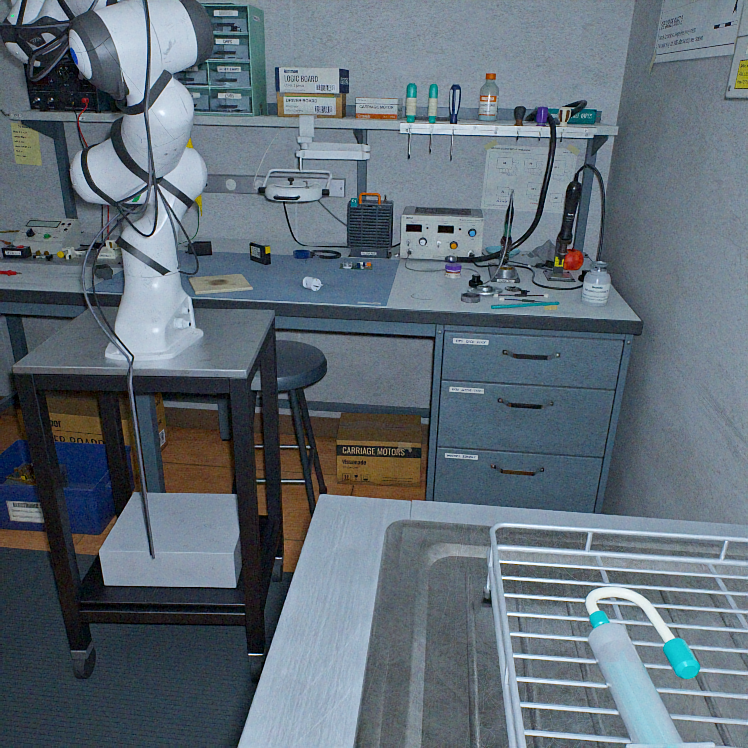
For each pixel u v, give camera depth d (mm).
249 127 2293
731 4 1309
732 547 673
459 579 633
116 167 1208
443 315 1669
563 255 1955
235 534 1593
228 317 1566
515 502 1884
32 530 2112
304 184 1865
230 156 2337
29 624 1747
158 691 1563
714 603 609
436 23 2110
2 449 2586
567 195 1854
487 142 2230
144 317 1322
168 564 1541
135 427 1282
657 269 1670
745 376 1165
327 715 488
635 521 718
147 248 1323
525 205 2295
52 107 2071
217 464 2514
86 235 2418
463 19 2098
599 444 1787
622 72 2108
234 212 2413
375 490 2371
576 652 553
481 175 2273
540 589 623
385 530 695
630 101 2012
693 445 1376
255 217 2412
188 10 1017
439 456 1853
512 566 652
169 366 1285
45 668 1617
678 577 642
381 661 530
